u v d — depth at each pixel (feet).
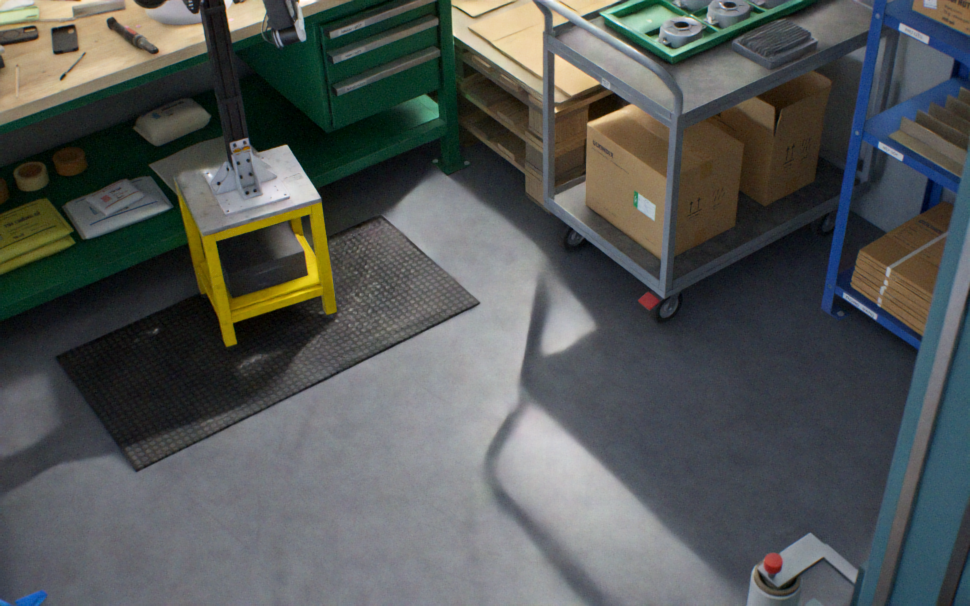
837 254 13.350
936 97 12.752
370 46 14.222
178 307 14.229
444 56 15.072
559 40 13.101
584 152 15.269
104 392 13.274
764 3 13.324
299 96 14.961
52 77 12.572
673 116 11.901
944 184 11.818
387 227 15.173
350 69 14.378
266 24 13.328
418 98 16.067
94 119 15.825
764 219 14.020
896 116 12.527
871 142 12.350
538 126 14.716
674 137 12.016
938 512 6.929
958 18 11.229
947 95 12.491
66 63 12.761
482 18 15.809
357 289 14.355
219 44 12.114
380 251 14.843
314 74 14.358
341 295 14.288
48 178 14.970
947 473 6.748
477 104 15.586
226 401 13.118
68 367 13.570
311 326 13.923
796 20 13.242
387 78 14.748
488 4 15.991
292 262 13.594
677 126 11.926
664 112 11.987
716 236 13.828
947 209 13.620
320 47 14.065
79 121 15.721
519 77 14.768
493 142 15.744
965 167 5.839
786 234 13.949
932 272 12.871
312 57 14.217
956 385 6.436
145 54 12.841
